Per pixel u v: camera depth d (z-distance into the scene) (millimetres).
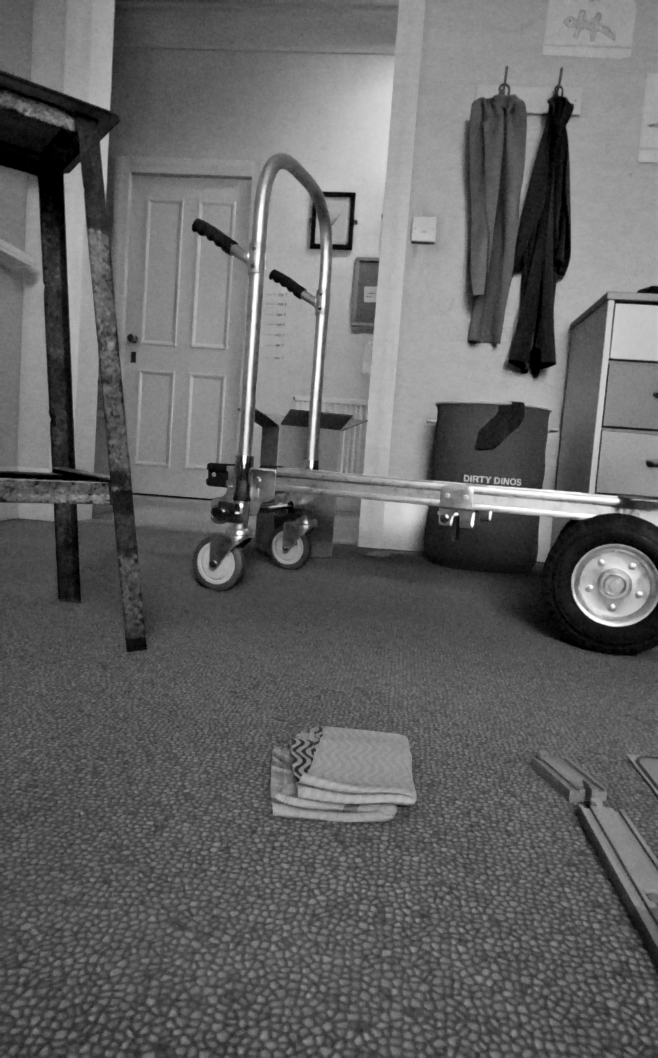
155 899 466
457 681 996
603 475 1994
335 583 1723
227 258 4310
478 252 2297
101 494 999
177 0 4008
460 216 2417
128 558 1018
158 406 4421
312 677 965
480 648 1192
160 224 4328
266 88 4180
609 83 2342
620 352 1963
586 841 582
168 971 403
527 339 2309
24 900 455
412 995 398
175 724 765
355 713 839
